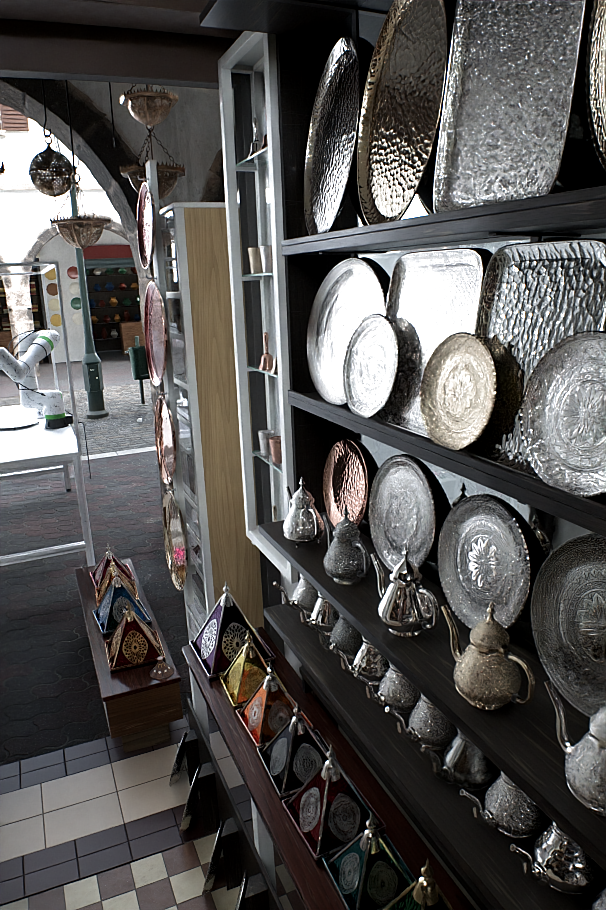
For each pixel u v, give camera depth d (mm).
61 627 3239
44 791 2147
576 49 767
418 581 1110
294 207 1525
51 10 1494
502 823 966
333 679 1423
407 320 1243
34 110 3488
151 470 5955
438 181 1014
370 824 1207
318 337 1577
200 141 3719
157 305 2135
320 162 1446
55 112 3365
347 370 1403
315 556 1478
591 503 764
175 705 2327
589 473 809
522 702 875
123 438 7262
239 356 1965
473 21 950
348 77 1323
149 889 1777
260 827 1567
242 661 1854
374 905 1187
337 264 1477
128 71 1718
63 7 1483
